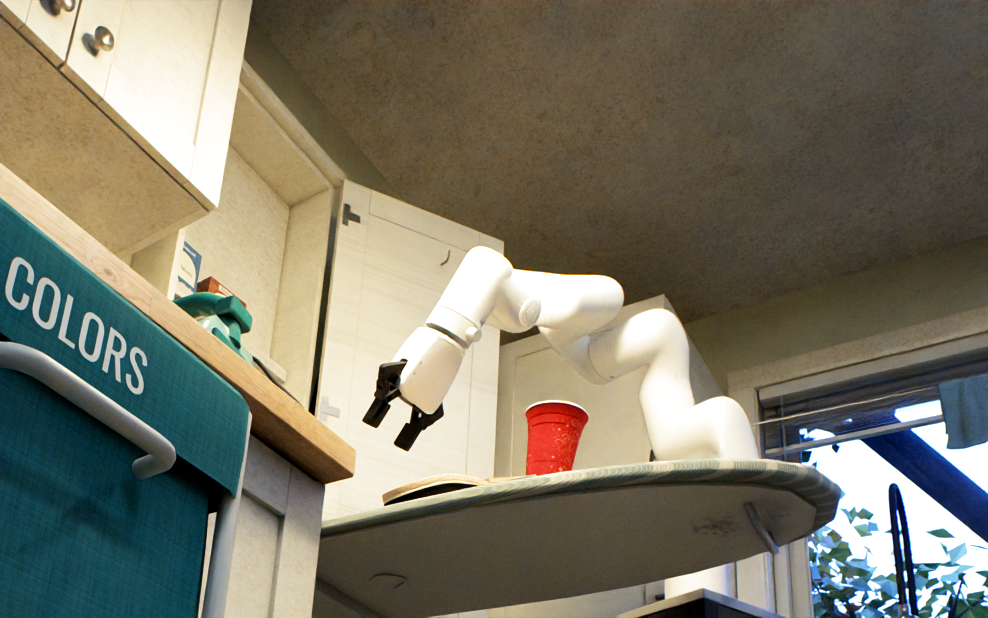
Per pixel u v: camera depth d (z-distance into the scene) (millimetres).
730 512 1168
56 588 574
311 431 1131
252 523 1107
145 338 643
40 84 1397
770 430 2904
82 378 593
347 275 2172
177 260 1805
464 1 2226
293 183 2260
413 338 1427
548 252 2951
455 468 2135
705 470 1106
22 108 1442
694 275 2968
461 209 2829
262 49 2349
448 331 1420
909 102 2330
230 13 1685
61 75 1378
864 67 2260
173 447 590
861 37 2192
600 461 2533
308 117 2475
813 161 2523
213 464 686
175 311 970
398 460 2086
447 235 2315
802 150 2495
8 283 553
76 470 599
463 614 2033
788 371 2892
